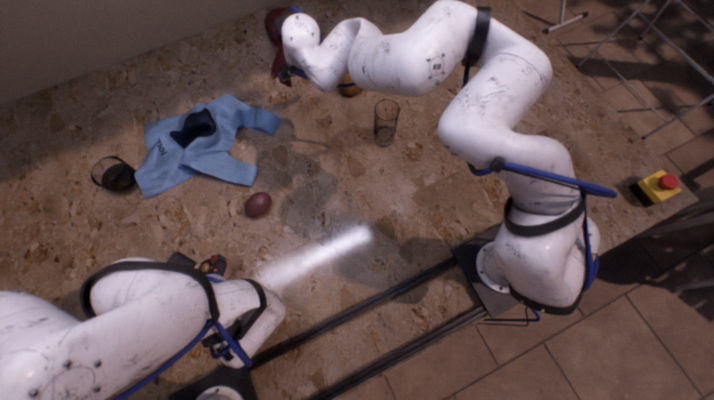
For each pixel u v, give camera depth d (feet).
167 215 3.007
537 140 1.299
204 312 1.284
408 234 2.893
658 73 6.300
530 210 1.534
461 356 4.664
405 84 1.453
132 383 2.533
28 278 2.839
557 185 1.383
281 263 2.831
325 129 3.288
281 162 3.169
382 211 2.974
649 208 2.921
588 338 4.707
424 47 1.390
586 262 1.685
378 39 1.606
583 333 4.732
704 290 4.896
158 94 3.492
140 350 1.053
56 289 2.800
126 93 3.507
